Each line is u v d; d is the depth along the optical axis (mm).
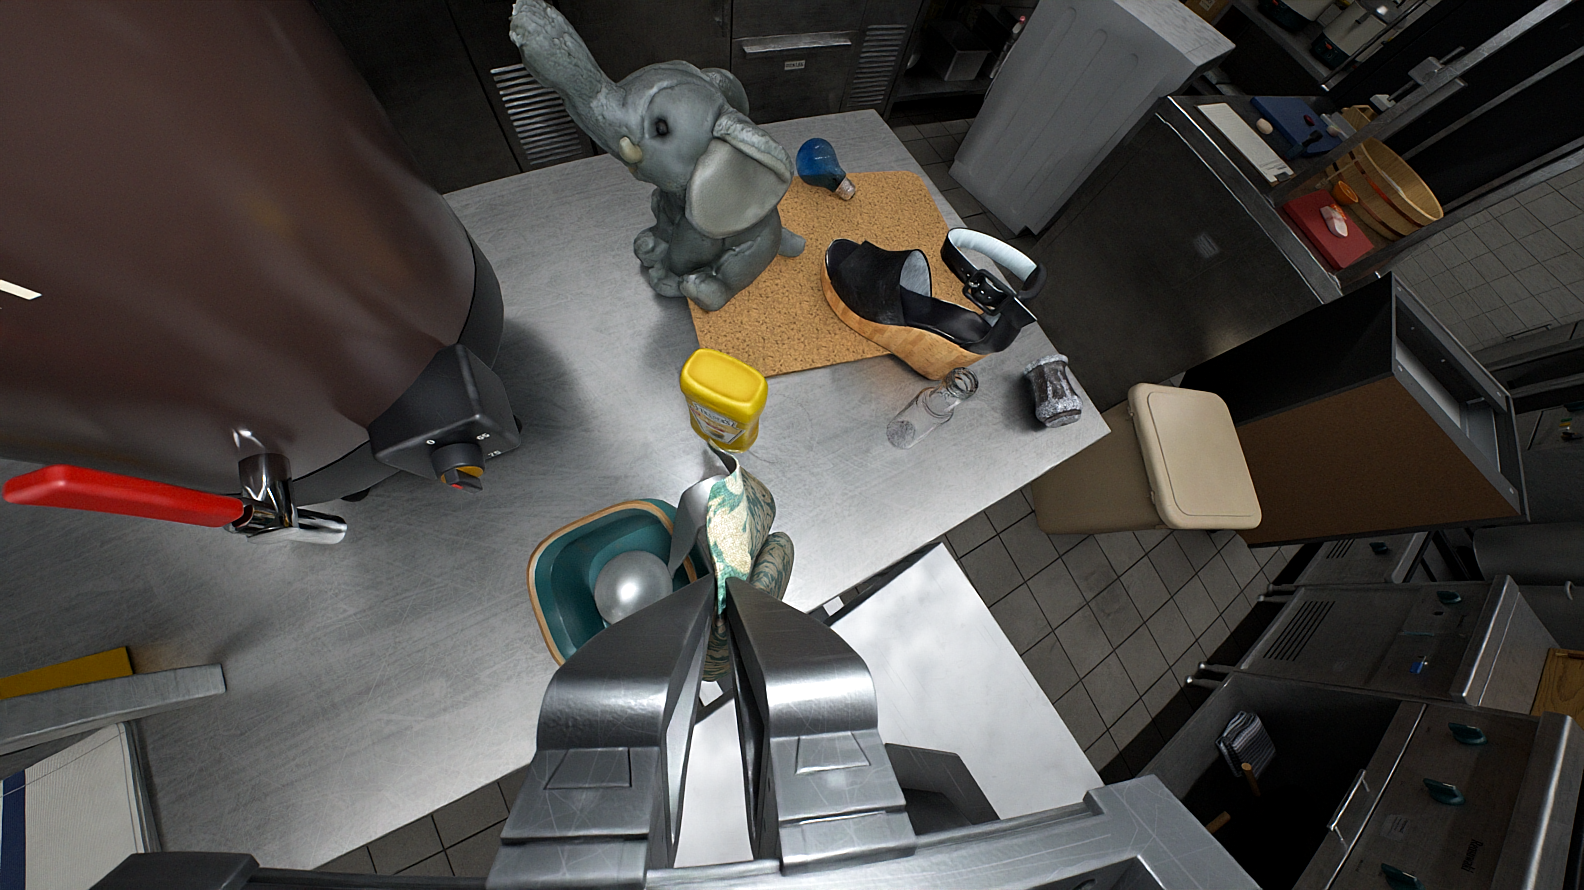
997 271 586
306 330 172
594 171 519
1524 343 1984
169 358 129
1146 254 1138
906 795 376
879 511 442
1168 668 1401
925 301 448
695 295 432
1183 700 1373
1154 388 1085
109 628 278
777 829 52
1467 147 1078
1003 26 1846
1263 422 1154
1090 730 1287
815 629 85
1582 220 1790
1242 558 1612
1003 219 1955
